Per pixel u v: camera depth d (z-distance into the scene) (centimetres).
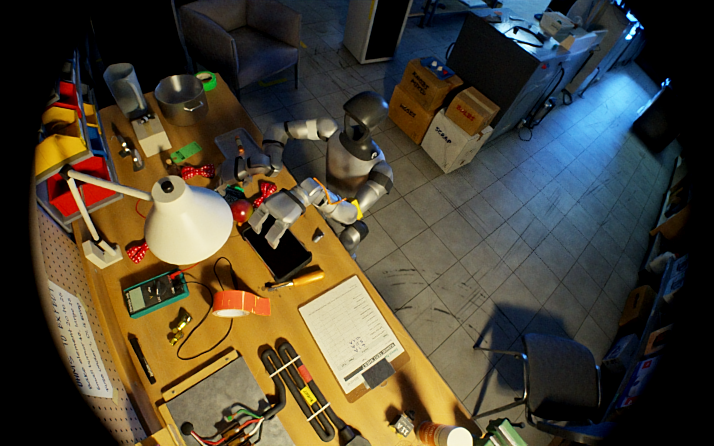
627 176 328.1
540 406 125.7
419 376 85.6
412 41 379.6
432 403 82.2
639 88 526.9
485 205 249.7
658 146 383.2
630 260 253.9
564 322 205.2
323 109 272.1
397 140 270.0
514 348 187.8
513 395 171.2
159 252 46.9
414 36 389.1
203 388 71.1
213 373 74.3
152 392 69.0
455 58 263.4
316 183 74.2
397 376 84.5
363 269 196.7
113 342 66.2
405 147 267.2
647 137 393.0
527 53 211.6
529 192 270.3
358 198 91.3
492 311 199.2
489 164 278.8
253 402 72.0
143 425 58.3
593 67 361.6
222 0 216.9
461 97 219.3
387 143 265.2
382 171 94.2
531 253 232.7
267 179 111.5
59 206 69.5
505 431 69.1
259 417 68.8
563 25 281.2
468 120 222.3
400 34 314.1
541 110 313.1
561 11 525.5
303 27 345.6
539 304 209.3
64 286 56.6
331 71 306.4
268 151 95.2
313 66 305.1
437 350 178.2
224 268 90.9
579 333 202.7
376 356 85.9
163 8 193.5
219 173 95.8
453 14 466.8
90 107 90.8
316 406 74.5
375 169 95.2
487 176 269.3
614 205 291.1
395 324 92.6
